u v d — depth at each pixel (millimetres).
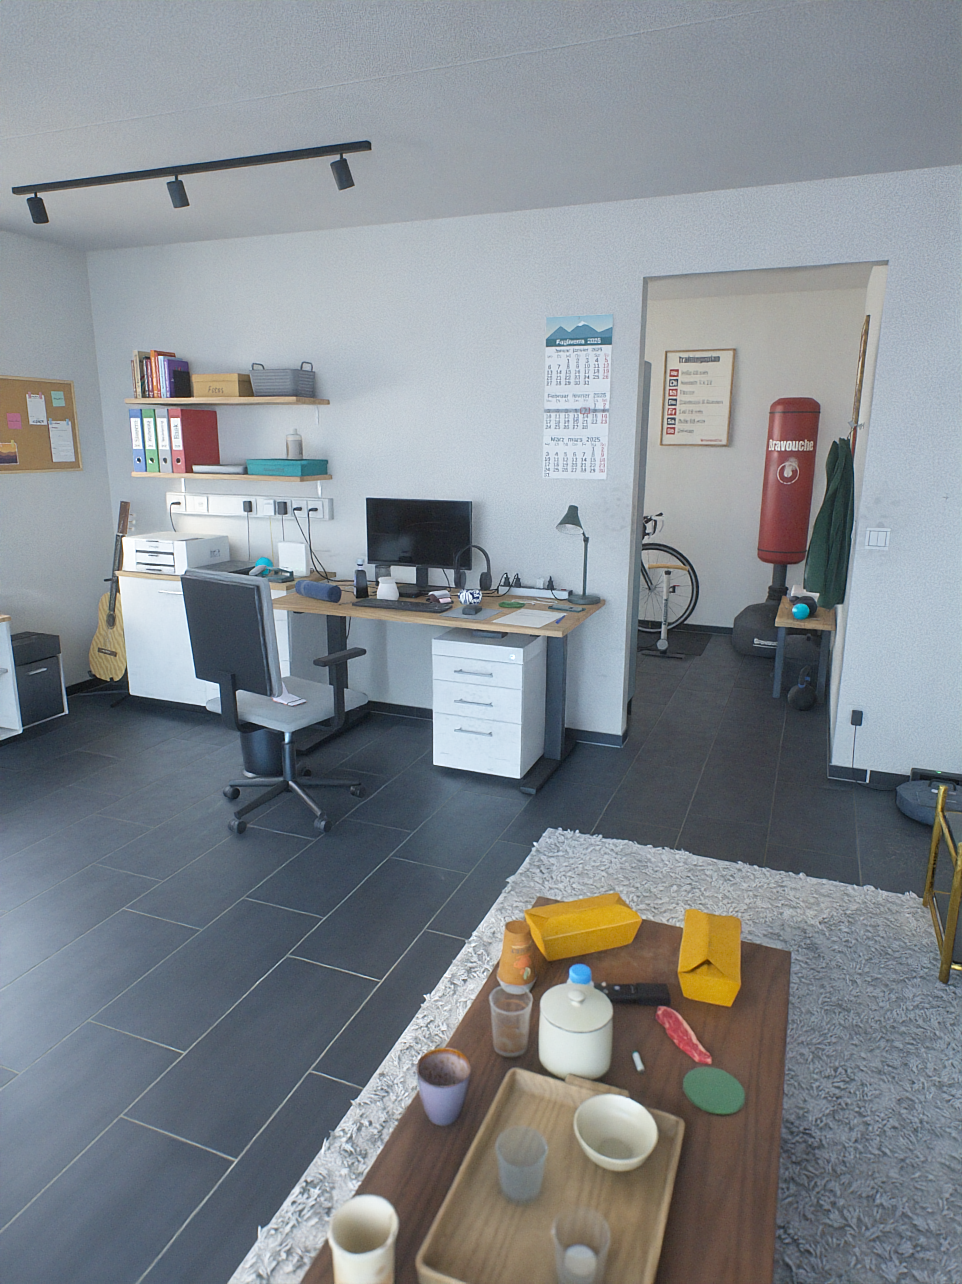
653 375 6066
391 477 4131
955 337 3131
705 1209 1149
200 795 3411
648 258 3472
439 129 2680
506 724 3486
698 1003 1560
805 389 5714
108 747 3929
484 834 3090
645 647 5818
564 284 3621
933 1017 2116
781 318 5678
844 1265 1494
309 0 1903
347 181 2841
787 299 5640
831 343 5597
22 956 2362
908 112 2538
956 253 3076
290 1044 2024
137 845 2996
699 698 4722
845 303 5519
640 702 4643
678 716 4415
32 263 4244
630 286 3522
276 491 4401
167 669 4356
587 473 3753
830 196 3186
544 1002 1391
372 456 4146
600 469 3727
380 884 2742
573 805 3338
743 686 4957
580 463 3756
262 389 4024
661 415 6085
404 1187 1177
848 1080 1909
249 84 2355
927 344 3168
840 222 3191
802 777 3633
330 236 3983
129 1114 1818
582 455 3744
